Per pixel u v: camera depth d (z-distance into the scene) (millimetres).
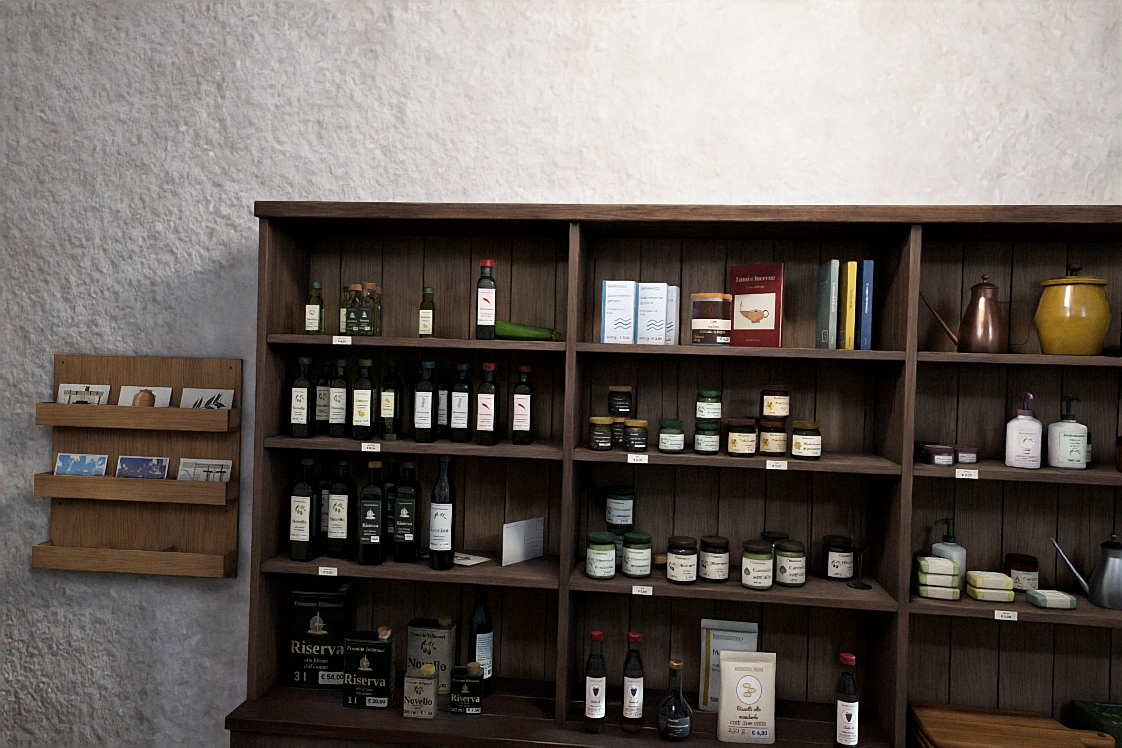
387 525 2071
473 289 2140
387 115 2180
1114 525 1967
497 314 2133
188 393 2234
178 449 2247
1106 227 1764
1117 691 1970
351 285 2017
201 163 2243
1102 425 1965
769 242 2050
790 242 2043
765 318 1943
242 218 2231
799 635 2053
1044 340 1851
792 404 2047
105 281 2280
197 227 2247
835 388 2035
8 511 2322
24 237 2305
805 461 1814
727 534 2071
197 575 2179
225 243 2238
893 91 2028
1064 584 1980
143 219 2265
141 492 2194
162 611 2273
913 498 2016
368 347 2175
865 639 2035
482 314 1943
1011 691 1997
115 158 2271
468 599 2152
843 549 1944
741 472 2065
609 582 1875
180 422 2179
